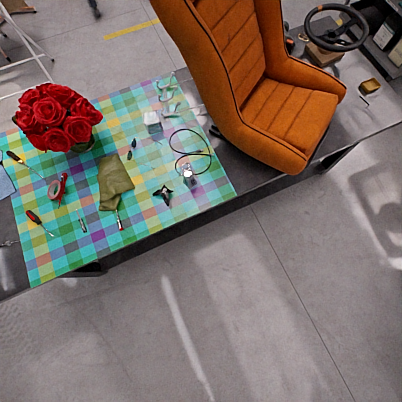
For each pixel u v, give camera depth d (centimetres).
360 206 191.2
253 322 165.9
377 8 236.3
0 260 103.3
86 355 159.8
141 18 253.4
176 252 180.1
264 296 171.0
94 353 160.2
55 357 159.4
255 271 176.1
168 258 178.8
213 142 120.8
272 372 157.1
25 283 100.5
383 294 171.5
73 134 96.8
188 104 127.6
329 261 178.3
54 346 161.4
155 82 132.0
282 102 109.9
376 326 165.3
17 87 226.0
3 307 168.6
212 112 97.1
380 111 126.6
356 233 184.7
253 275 175.2
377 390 154.3
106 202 108.0
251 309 168.4
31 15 254.6
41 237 106.2
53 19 252.9
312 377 156.3
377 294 171.5
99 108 126.8
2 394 153.3
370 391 154.1
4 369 157.4
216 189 113.1
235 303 169.5
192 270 176.2
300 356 159.8
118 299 170.2
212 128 122.9
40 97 93.6
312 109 103.0
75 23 251.1
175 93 129.8
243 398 152.8
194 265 177.3
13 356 159.6
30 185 113.6
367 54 238.9
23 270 102.0
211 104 93.0
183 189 113.1
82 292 171.6
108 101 128.1
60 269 102.1
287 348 161.2
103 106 127.2
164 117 125.1
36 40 243.9
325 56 134.0
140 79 229.0
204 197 111.9
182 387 154.5
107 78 229.3
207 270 176.2
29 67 233.3
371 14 234.3
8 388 154.2
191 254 179.7
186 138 121.3
